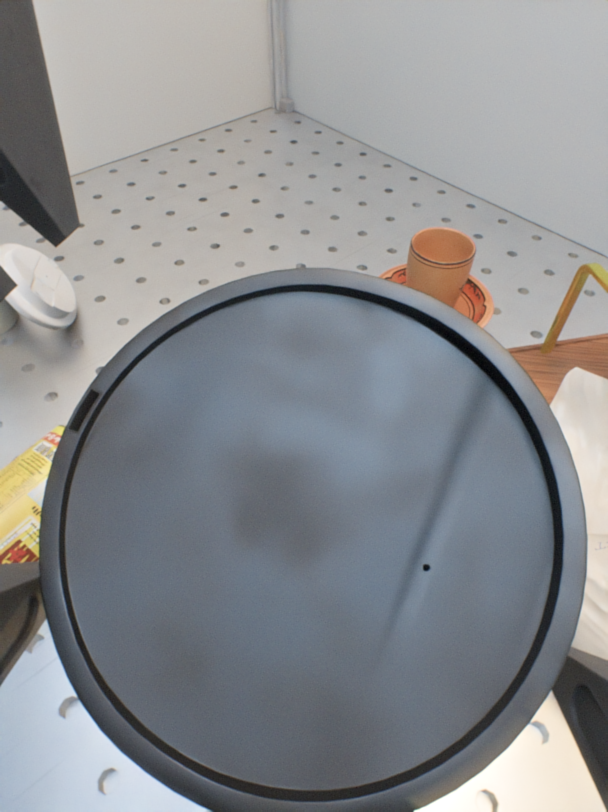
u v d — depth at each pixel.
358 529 0.092
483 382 0.097
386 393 0.098
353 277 0.101
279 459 0.095
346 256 0.646
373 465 0.094
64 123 0.725
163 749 0.083
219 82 0.839
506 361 0.093
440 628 0.086
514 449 0.092
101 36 0.695
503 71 0.625
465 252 0.534
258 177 0.770
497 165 0.689
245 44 0.832
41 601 0.094
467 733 0.081
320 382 0.099
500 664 0.083
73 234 0.675
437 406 0.096
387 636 0.086
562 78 0.582
